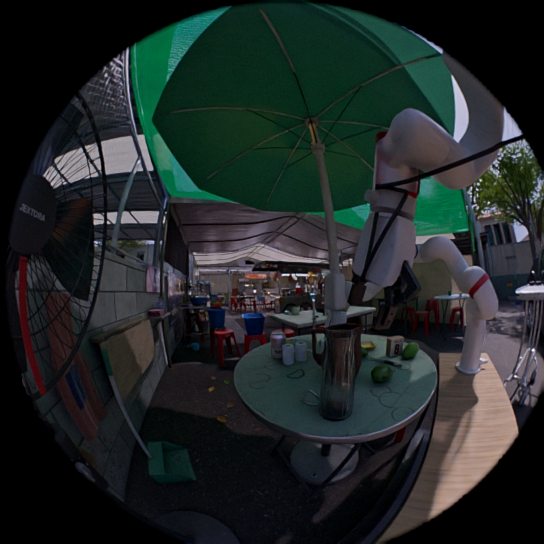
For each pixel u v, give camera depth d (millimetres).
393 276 182
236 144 706
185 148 555
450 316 2243
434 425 175
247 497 286
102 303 567
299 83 334
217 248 5174
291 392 395
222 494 277
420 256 528
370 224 226
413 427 586
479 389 175
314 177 1082
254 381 458
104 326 562
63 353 164
